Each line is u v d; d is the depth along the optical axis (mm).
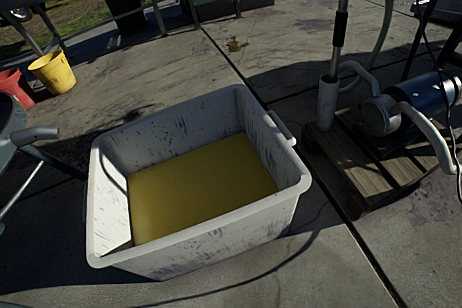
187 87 1300
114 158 714
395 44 1353
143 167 781
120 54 1856
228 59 1452
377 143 709
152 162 781
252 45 1529
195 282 639
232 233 524
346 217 701
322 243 658
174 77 1401
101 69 1730
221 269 656
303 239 678
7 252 771
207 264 645
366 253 615
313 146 849
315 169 832
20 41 3430
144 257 465
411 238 605
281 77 1230
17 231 830
